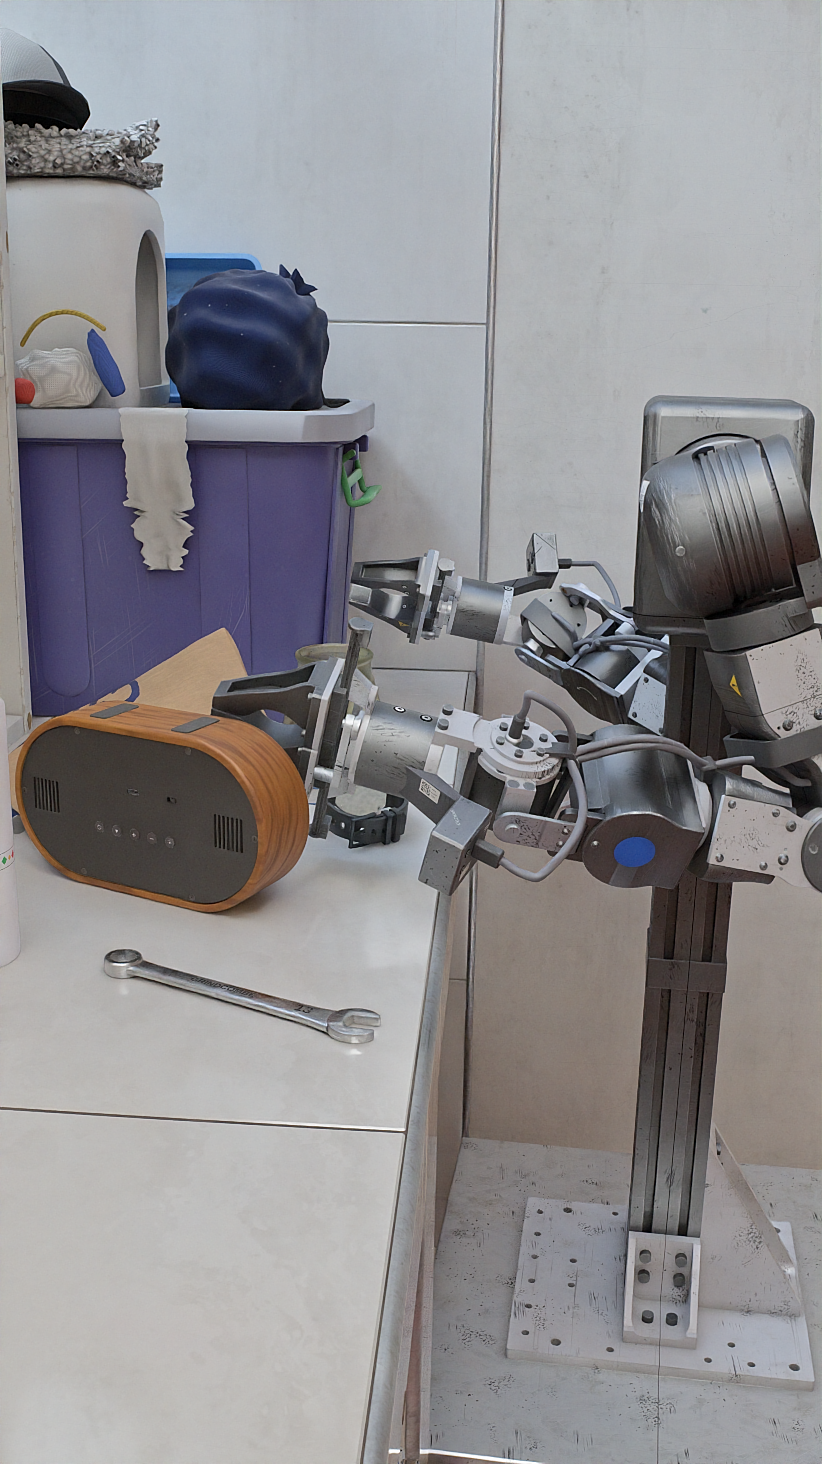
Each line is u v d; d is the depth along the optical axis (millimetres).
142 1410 477
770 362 1417
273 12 1363
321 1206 593
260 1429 470
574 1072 1645
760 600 931
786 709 902
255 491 1240
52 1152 628
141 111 1396
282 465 1231
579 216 1393
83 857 927
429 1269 785
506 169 1386
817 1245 1317
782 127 1357
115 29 1377
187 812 876
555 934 1600
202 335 1225
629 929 1592
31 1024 744
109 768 898
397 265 1419
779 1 1327
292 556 1257
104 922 873
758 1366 1144
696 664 1068
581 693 1307
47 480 1247
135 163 1266
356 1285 544
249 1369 497
